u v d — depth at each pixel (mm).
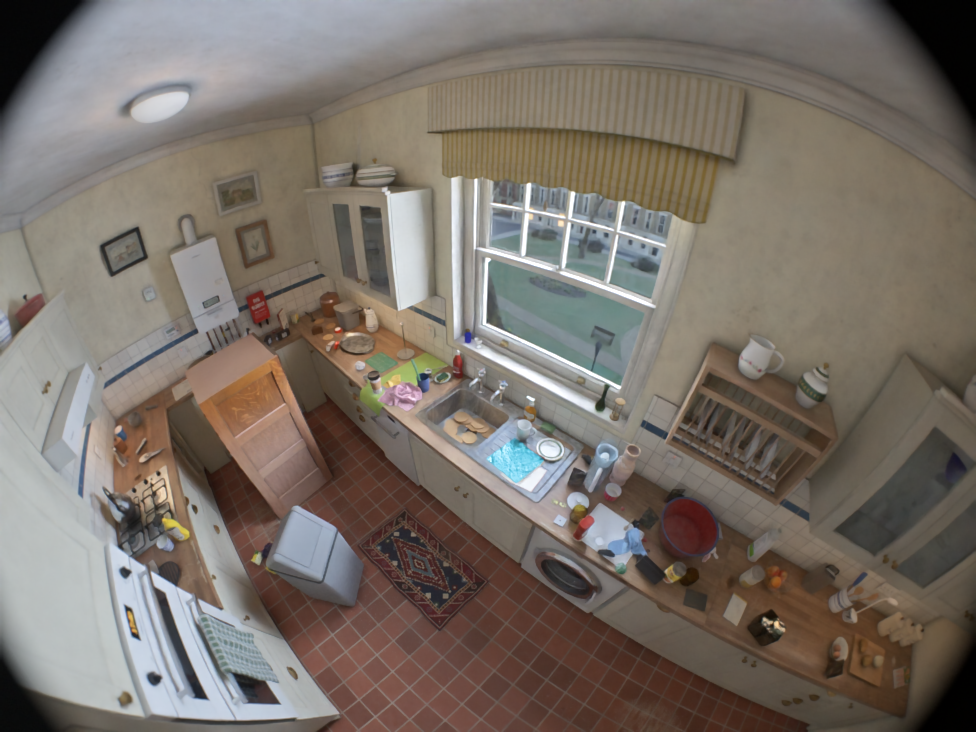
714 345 1094
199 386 1553
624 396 1671
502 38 823
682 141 765
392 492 2583
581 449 1848
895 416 518
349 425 3143
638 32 587
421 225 1787
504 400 2161
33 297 606
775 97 511
